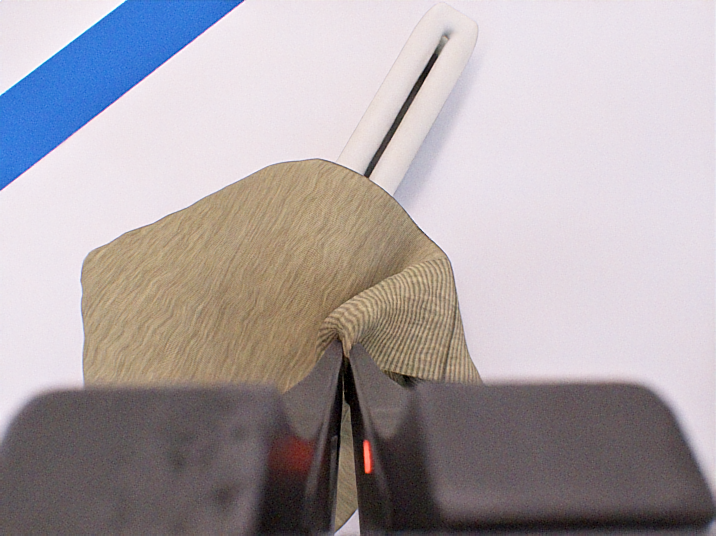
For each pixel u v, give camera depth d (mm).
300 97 209
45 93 199
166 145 203
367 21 213
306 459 63
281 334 169
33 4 200
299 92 209
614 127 222
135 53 203
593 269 219
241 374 173
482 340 212
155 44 204
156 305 187
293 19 210
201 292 184
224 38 207
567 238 218
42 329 195
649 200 223
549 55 221
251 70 207
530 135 218
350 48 212
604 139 222
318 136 209
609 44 224
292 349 169
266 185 184
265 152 207
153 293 188
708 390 222
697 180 225
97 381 184
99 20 202
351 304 151
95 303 184
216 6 207
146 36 204
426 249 197
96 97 201
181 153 203
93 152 200
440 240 212
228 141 205
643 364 219
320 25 211
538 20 221
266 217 177
